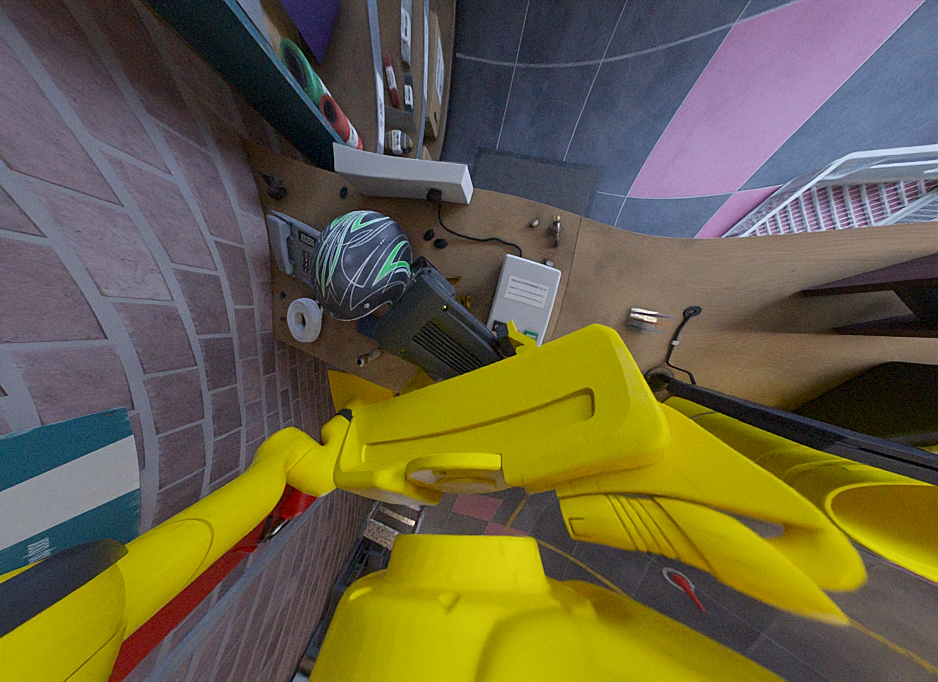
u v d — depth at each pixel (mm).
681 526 54
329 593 2163
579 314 555
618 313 531
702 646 52
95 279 495
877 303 467
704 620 1829
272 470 402
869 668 1668
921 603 1525
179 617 899
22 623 217
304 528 1332
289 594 1490
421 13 873
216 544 330
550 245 527
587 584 74
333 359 722
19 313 471
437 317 128
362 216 385
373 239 383
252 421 780
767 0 1049
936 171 1090
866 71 1062
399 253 444
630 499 60
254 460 446
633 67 1098
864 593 1562
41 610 221
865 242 448
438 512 2159
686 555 53
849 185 1119
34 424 518
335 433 602
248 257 632
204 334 600
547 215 507
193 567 318
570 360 100
